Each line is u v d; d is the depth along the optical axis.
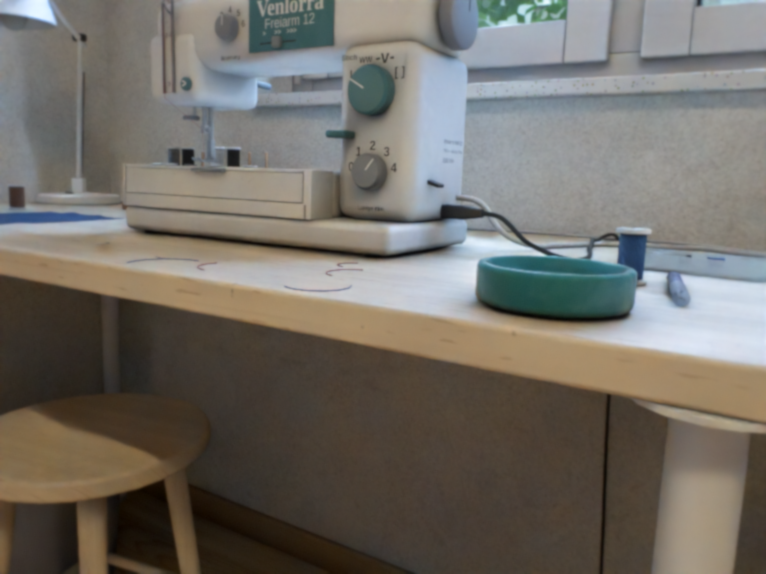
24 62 1.379
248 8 0.730
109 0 1.512
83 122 1.432
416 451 1.208
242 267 0.544
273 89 1.354
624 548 1.022
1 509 0.845
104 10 1.523
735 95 0.870
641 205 0.949
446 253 0.700
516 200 1.049
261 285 0.459
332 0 0.668
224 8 0.749
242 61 0.757
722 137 0.884
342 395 1.285
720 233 0.899
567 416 1.046
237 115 1.344
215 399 1.481
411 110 0.633
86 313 1.571
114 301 1.520
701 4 0.994
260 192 0.690
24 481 0.738
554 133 1.004
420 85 0.633
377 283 0.486
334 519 1.334
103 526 0.800
